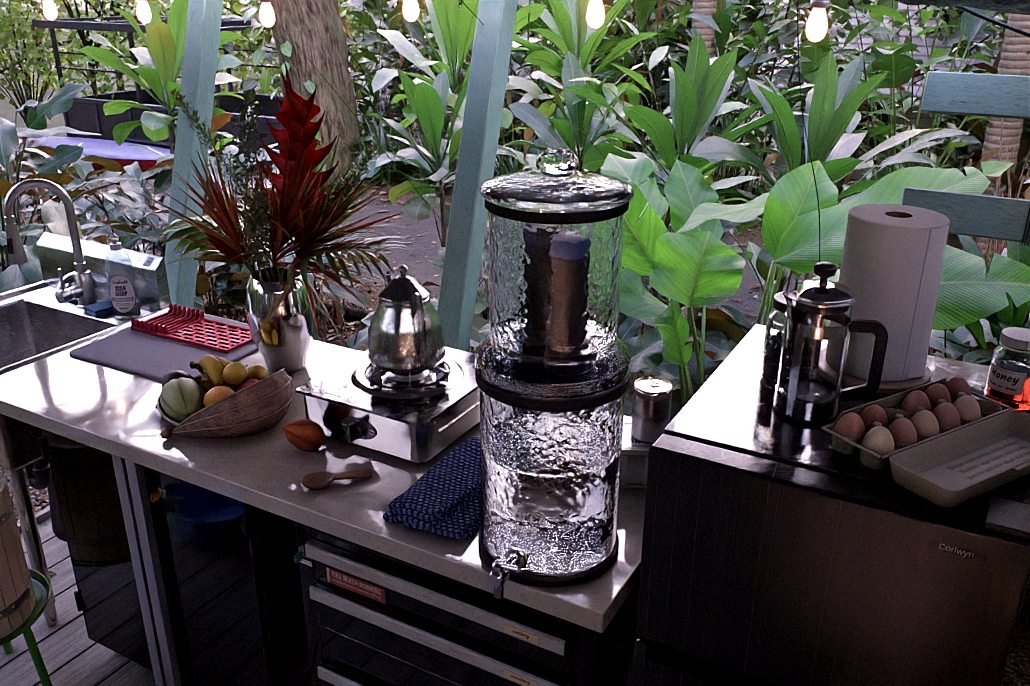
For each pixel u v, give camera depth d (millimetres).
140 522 2115
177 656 2300
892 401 1366
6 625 2240
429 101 3812
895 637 1224
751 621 1330
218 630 2164
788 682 1334
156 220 4695
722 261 2592
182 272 3377
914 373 1495
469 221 2767
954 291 2321
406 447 1838
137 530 2166
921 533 1156
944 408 1312
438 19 4538
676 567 1364
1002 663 1162
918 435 1288
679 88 3519
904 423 1264
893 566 1190
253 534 1985
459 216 2783
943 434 1285
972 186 2556
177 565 2156
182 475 1865
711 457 1292
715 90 3641
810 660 1303
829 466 1266
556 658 1624
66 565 2945
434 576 1714
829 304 1308
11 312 2797
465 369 2041
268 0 2786
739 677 1421
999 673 1168
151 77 5366
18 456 2416
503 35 2706
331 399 1894
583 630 1571
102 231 4828
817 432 1360
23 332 2844
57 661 2536
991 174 2560
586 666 1597
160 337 2479
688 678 1425
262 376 2124
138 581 2210
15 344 2828
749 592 1315
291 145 2088
